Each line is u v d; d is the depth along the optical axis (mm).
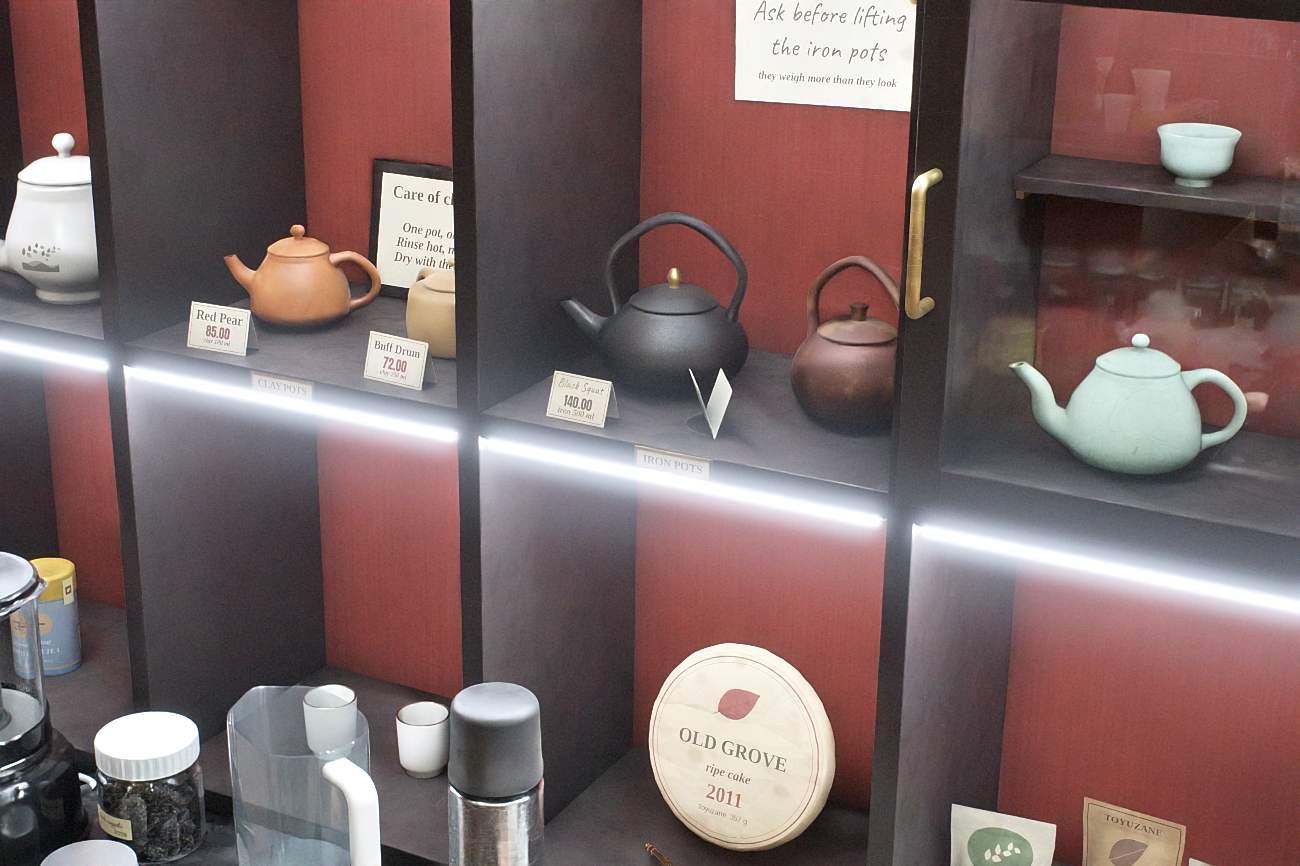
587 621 1851
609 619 1892
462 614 1684
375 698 2076
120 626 2229
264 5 1872
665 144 1775
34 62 2094
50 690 2081
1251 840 1707
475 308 1586
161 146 1779
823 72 1683
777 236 1749
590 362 1746
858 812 1874
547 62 1618
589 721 1890
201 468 1905
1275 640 1645
